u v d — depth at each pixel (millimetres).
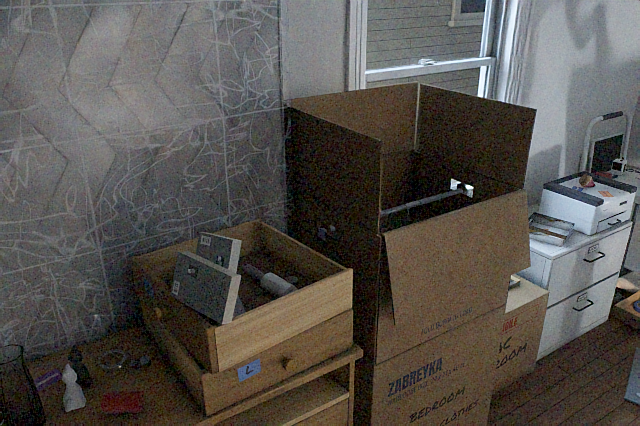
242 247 1691
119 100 1390
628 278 3446
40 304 1455
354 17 1954
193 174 1568
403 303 1495
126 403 1236
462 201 1983
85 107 1346
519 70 2578
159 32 1382
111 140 1407
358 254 1546
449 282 1583
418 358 1730
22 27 1216
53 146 1339
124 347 1492
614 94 3148
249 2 1482
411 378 1747
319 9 1891
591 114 3085
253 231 1700
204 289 1194
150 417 1256
